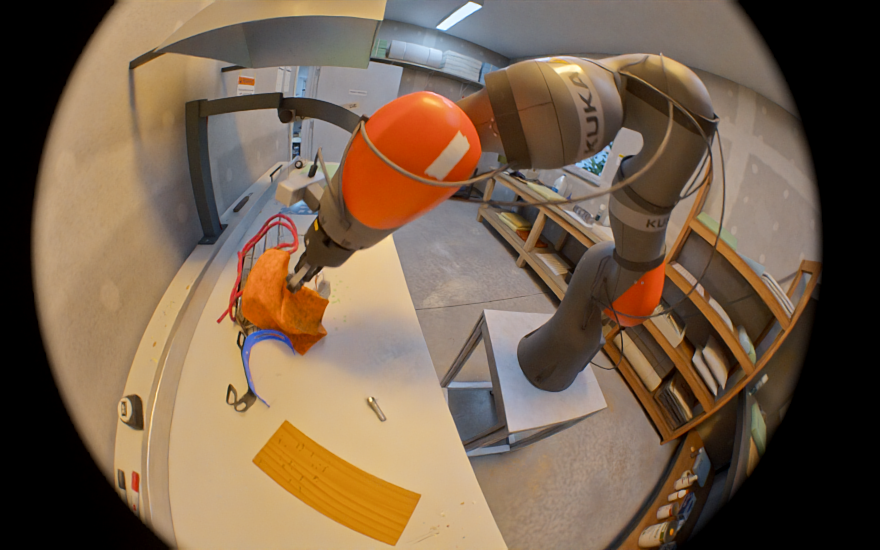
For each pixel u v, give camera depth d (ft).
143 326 0.770
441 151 0.600
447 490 0.743
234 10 0.518
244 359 1.004
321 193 0.916
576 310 1.577
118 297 0.521
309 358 1.291
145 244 0.913
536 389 1.710
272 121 3.918
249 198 2.917
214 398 0.770
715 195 2.555
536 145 0.650
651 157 0.638
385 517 0.534
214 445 0.531
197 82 1.146
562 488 2.023
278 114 1.658
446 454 0.944
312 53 1.872
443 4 5.758
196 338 1.017
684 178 0.540
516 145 0.692
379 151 0.607
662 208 0.723
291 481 0.566
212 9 0.453
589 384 1.750
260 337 1.230
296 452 0.719
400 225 0.831
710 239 2.283
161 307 1.007
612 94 0.468
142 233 0.867
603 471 2.104
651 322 3.739
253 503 0.367
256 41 1.378
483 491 2.181
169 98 0.825
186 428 0.492
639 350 4.143
